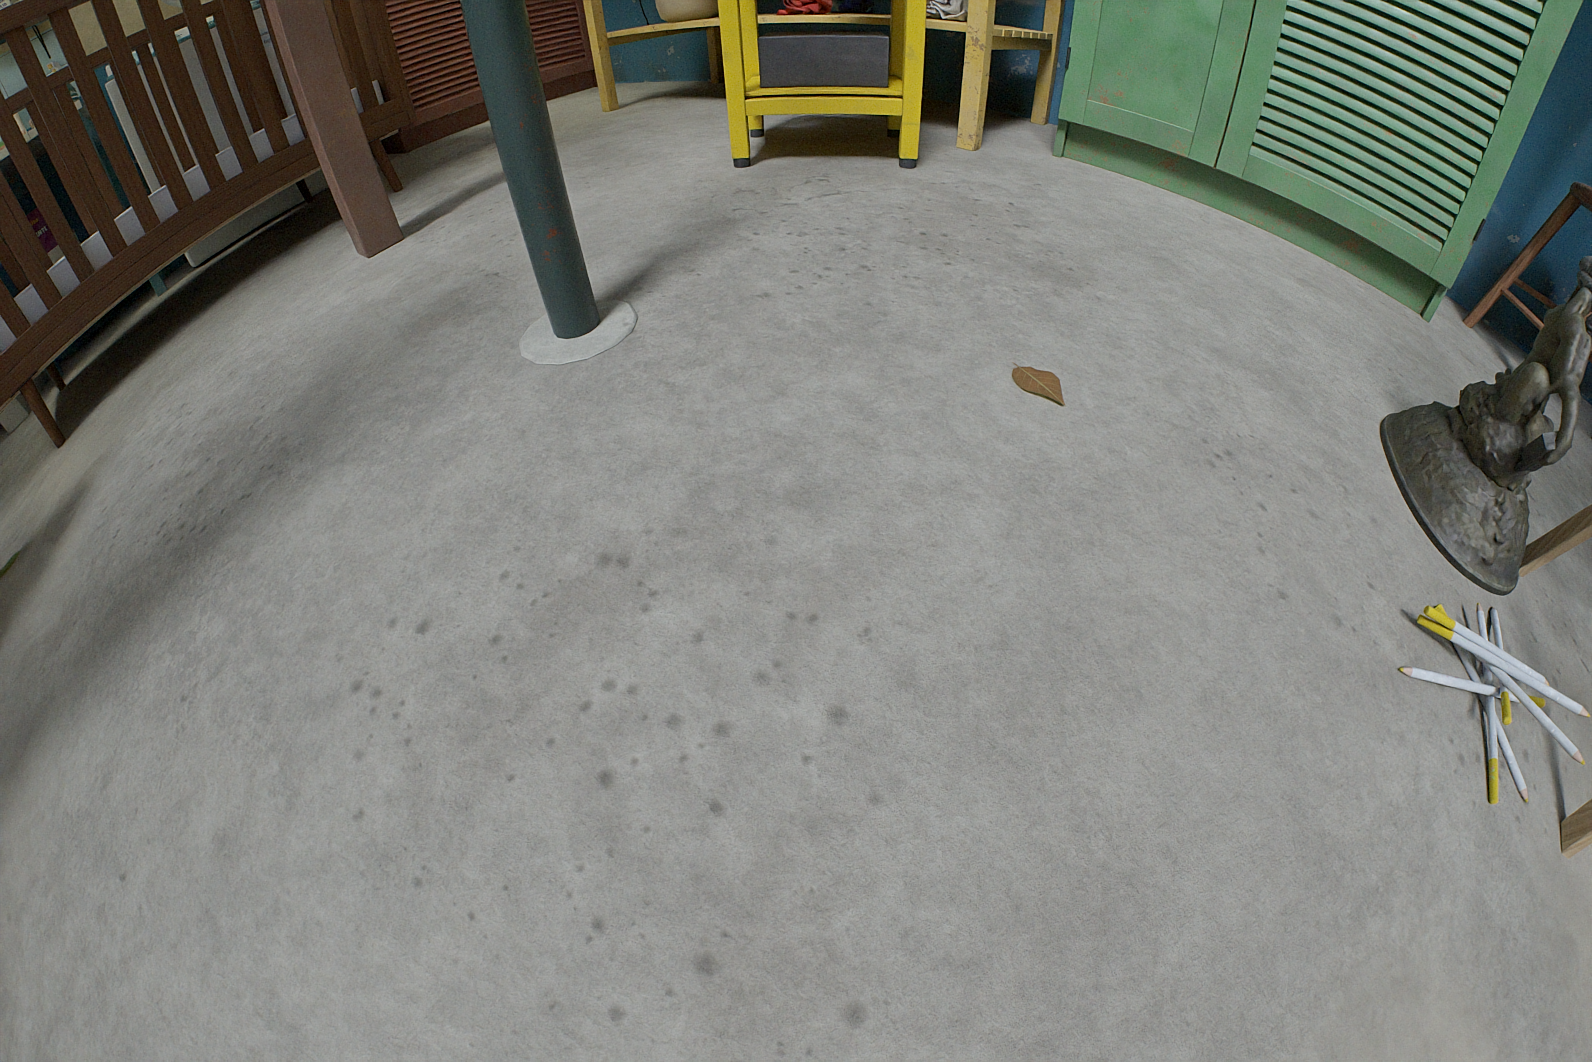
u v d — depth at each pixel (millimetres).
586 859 266
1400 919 173
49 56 600
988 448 448
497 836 273
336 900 239
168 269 1462
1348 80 531
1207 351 544
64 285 591
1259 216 859
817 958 231
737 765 299
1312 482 407
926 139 1138
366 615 372
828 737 307
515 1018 209
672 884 258
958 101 1495
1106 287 638
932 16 1071
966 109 1011
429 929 236
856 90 871
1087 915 229
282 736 306
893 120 1110
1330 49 516
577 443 479
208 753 291
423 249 883
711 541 401
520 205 469
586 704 325
